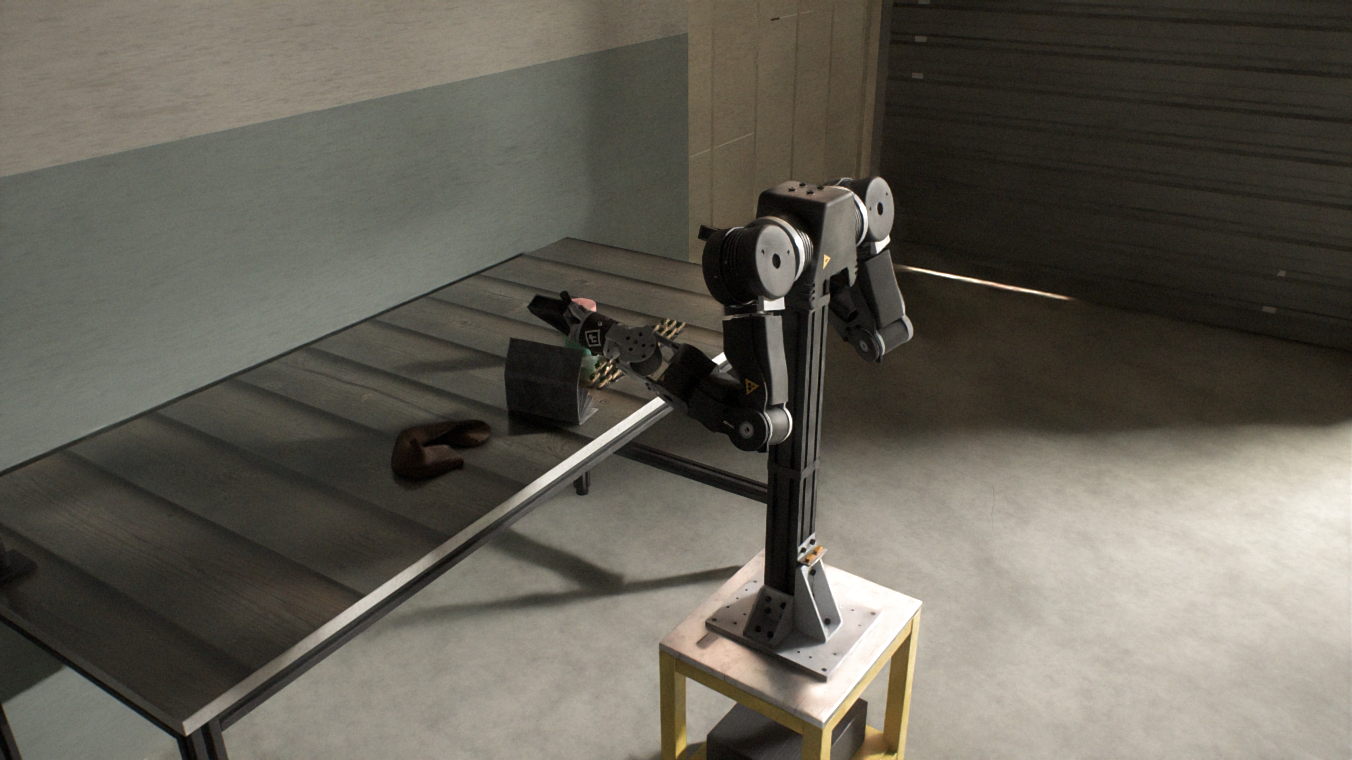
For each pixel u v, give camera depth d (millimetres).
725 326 1398
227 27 1934
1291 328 4012
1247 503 2996
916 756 2145
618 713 2263
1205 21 3810
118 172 1828
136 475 1677
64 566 1454
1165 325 4187
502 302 2352
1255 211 3935
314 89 2123
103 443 1774
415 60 2325
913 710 2263
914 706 2274
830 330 4172
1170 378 3746
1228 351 3953
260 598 1385
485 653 2443
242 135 2012
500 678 2366
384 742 2193
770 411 1396
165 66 1854
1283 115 3776
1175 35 3872
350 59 2179
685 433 3406
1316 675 2351
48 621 1346
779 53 3893
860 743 1967
